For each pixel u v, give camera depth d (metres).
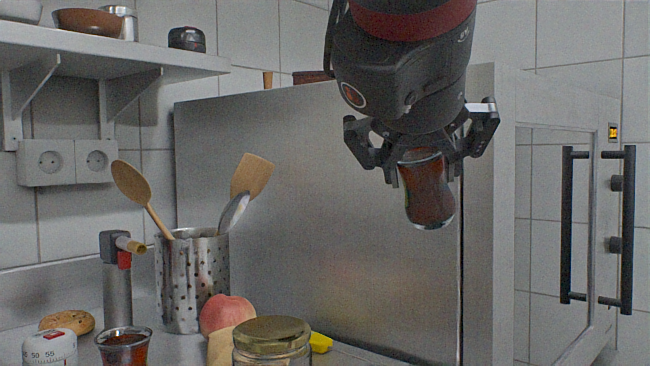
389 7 0.279
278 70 1.298
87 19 0.714
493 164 0.601
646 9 1.136
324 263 0.789
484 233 0.614
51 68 0.705
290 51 1.329
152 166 1.035
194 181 1.009
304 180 0.806
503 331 0.641
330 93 0.760
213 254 0.805
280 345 0.388
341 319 0.772
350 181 0.744
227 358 0.577
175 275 0.788
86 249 0.936
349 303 0.760
